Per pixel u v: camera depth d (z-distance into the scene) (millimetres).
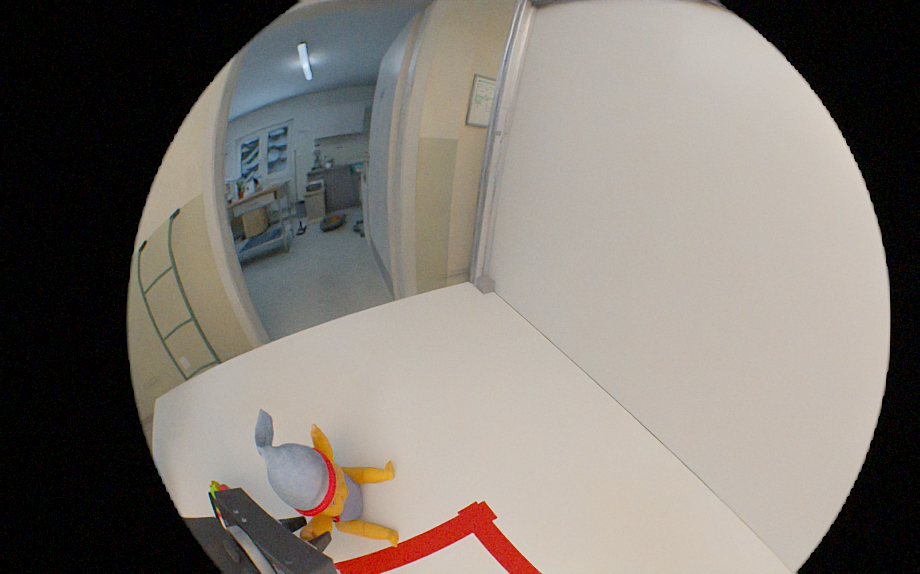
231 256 569
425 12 368
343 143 2996
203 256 390
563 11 167
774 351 181
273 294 1470
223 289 562
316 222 2934
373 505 226
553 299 511
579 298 454
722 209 202
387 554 175
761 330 197
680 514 246
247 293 755
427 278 1452
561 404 424
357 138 3116
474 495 275
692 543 192
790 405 153
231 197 1264
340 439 286
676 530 223
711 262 241
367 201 1859
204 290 455
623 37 151
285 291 1535
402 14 564
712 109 140
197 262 365
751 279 197
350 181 3280
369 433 311
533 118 377
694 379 301
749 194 161
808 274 116
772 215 143
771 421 182
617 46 172
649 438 378
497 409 397
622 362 413
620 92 229
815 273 105
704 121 161
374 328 490
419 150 930
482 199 545
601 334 436
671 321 317
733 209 189
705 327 272
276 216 2873
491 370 462
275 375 323
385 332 487
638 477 314
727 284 229
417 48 525
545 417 398
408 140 852
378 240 1681
